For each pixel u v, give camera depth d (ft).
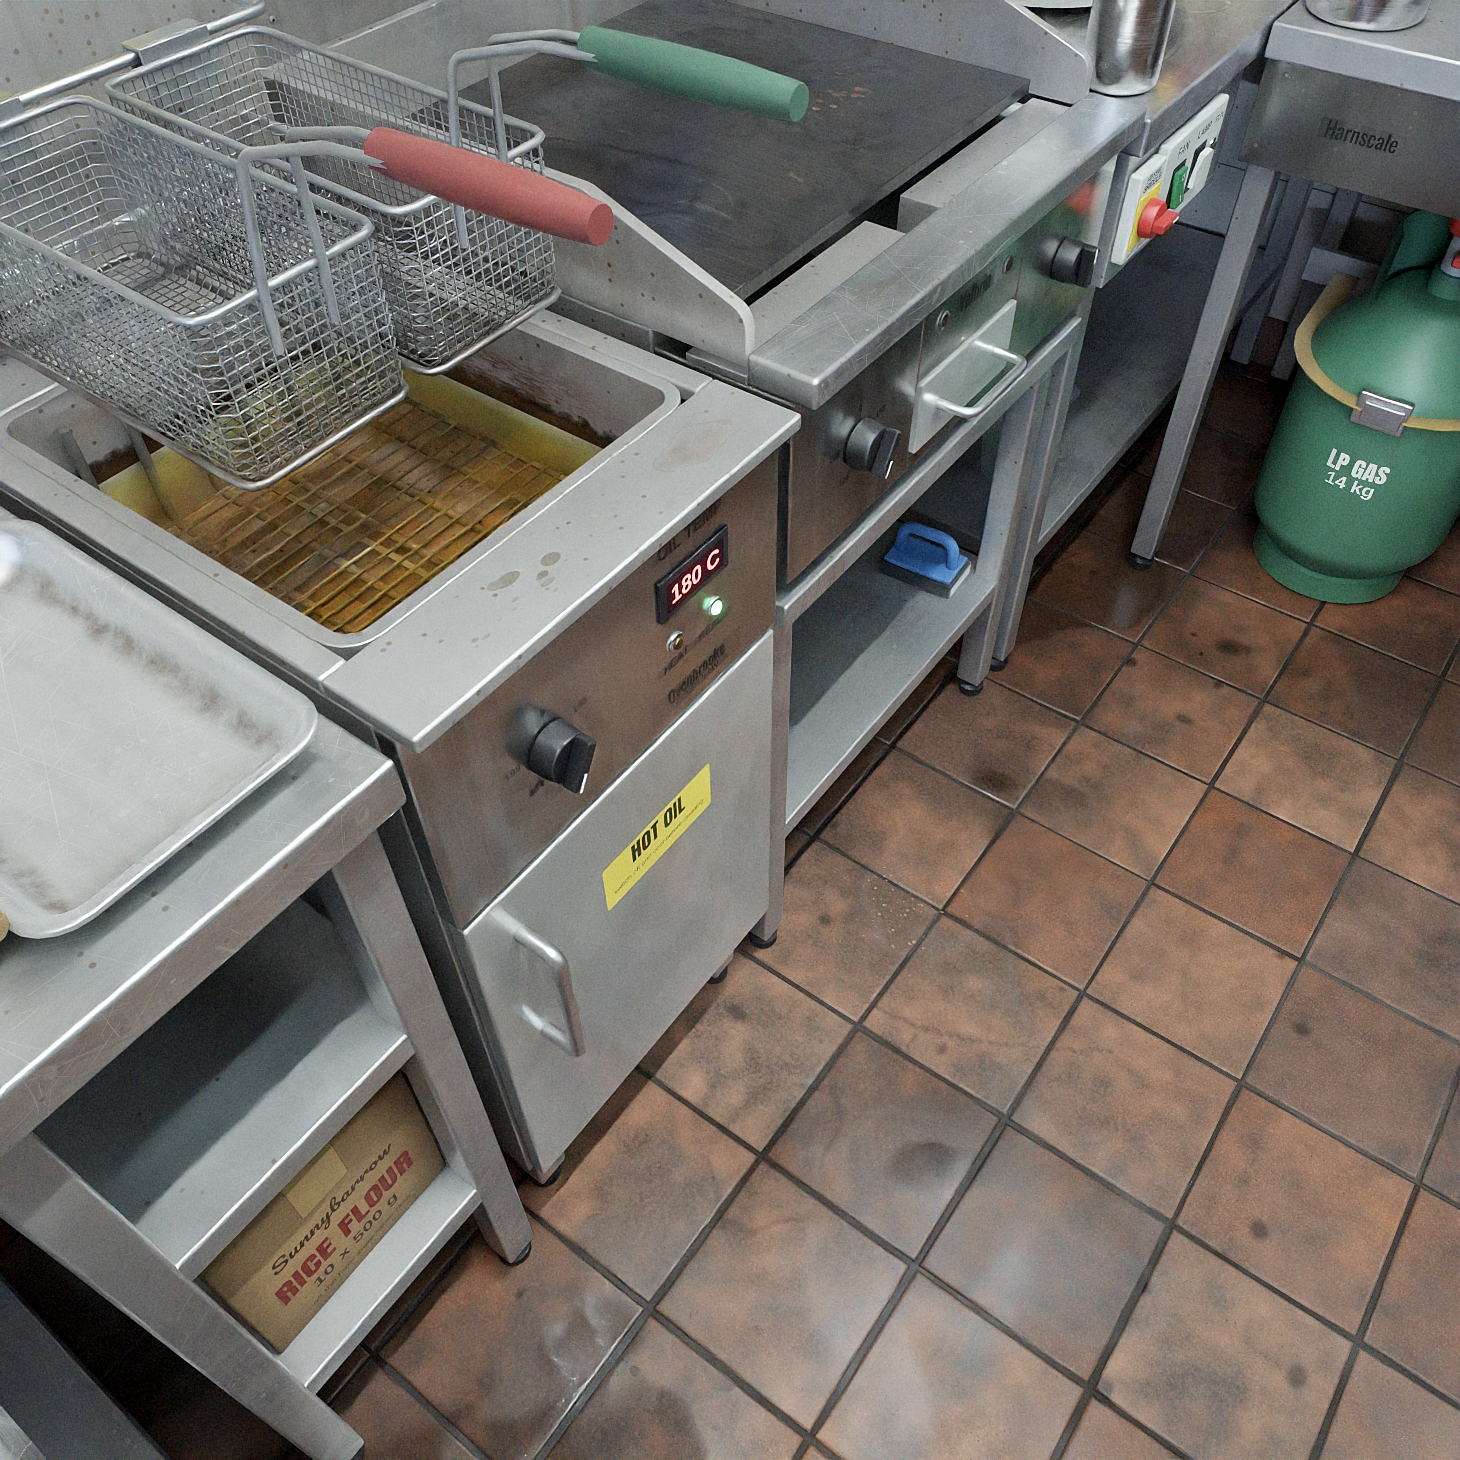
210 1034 3.034
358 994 3.102
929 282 3.316
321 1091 2.933
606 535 2.733
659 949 4.024
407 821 2.657
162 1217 2.741
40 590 2.635
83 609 2.580
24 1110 1.947
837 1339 4.234
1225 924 5.306
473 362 3.527
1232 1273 4.361
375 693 2.426
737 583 3.300
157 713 2.403
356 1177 3.397
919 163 3.799
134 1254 2.511
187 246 3.069
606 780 3.193
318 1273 3.458
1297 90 4.804
